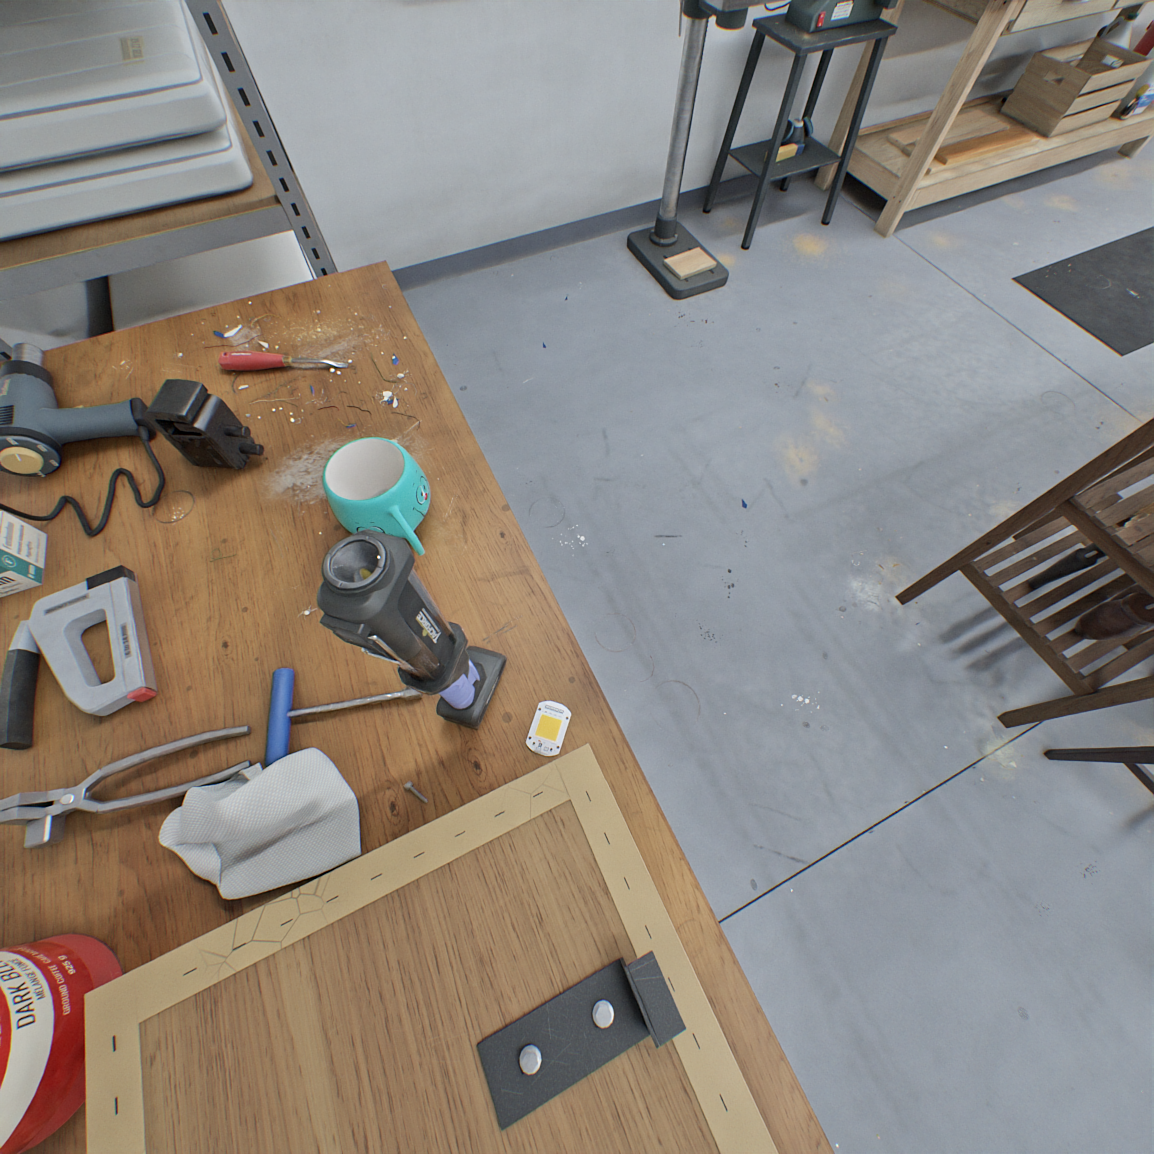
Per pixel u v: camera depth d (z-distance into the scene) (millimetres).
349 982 381
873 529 1700
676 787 1328
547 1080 354
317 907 401
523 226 2286
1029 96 2519
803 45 1846
